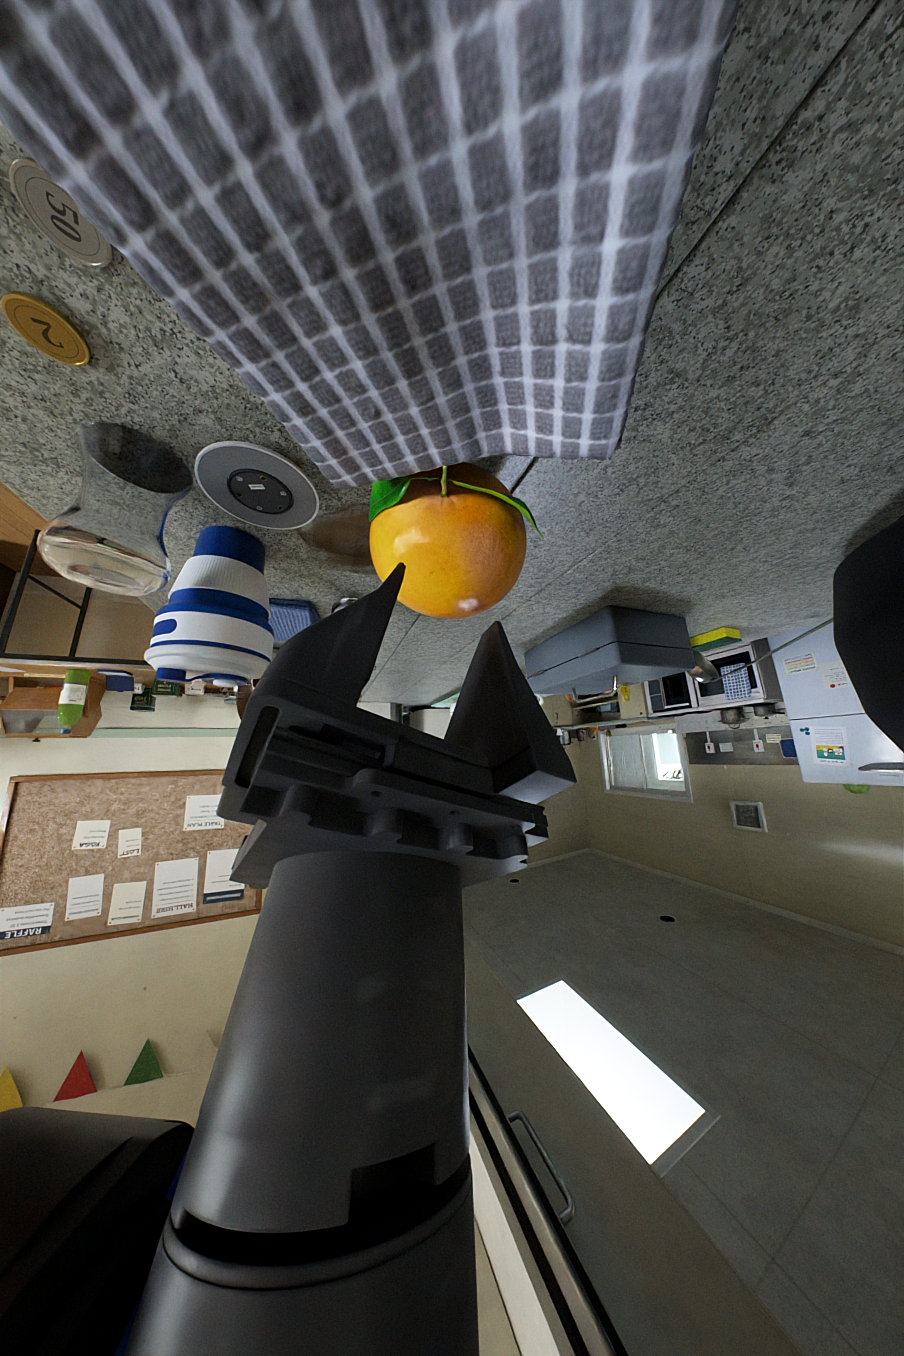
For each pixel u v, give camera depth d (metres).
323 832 0.065
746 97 0.079
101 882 1.503
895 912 2.186
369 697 1.151
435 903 0.075
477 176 0.061
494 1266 0.398
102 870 1.517
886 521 0.275
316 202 0.063
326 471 0.145
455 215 0.067
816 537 0.300
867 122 0.082
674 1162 1.148
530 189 0.062
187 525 0.248
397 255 0.073
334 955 0.060
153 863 1.613
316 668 0.069
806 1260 0.866
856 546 0.316
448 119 0.054
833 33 0.070
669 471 0.221
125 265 0.106
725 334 0.139
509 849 0.086
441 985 0.065
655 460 0.212
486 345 0.098
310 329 0.088
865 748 2.027
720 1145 1.193
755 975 2.119
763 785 3.070
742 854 3.185
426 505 0.172
